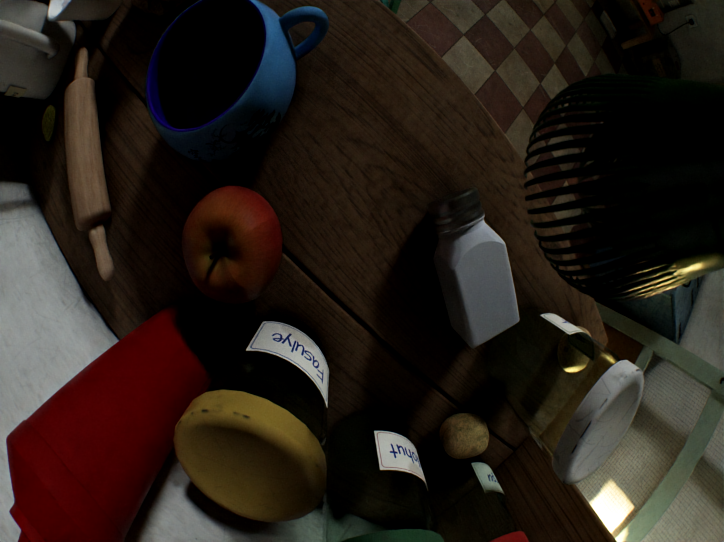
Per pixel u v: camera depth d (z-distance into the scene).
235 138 0.135
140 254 0.188
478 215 0.167
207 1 0.102
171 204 0.183
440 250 0.183
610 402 0.099
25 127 0.123
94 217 0.147
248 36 0.154
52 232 0.170
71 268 0.182
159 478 0.144
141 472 0.083
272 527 0.191
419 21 0.852
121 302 0.193
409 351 0.225
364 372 0.226
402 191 0.199
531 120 0.968
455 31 0.868
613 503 0.517
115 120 0.159
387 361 0.226
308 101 0.179
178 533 0.118
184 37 0.124
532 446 0.254
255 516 0.108
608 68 0.922
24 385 0.070
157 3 0.126
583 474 0.114
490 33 0.874
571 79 0.933
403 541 0.110
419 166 0.196
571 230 1.089
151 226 0.185
